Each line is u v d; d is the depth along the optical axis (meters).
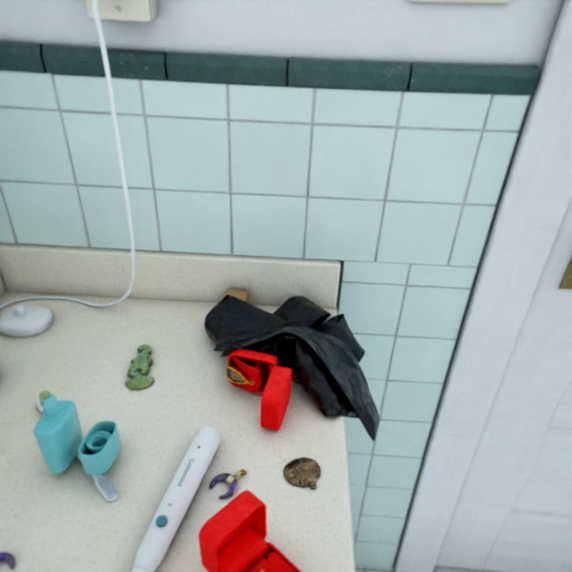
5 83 0.699
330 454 0.620
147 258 0.830
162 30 0.661
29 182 0.780
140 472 0.593
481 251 0.807
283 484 0.584
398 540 1.268
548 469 1.125
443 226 0.785
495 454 1.090
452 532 1.254
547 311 0.878
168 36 0.664
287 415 0.669
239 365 0.677
